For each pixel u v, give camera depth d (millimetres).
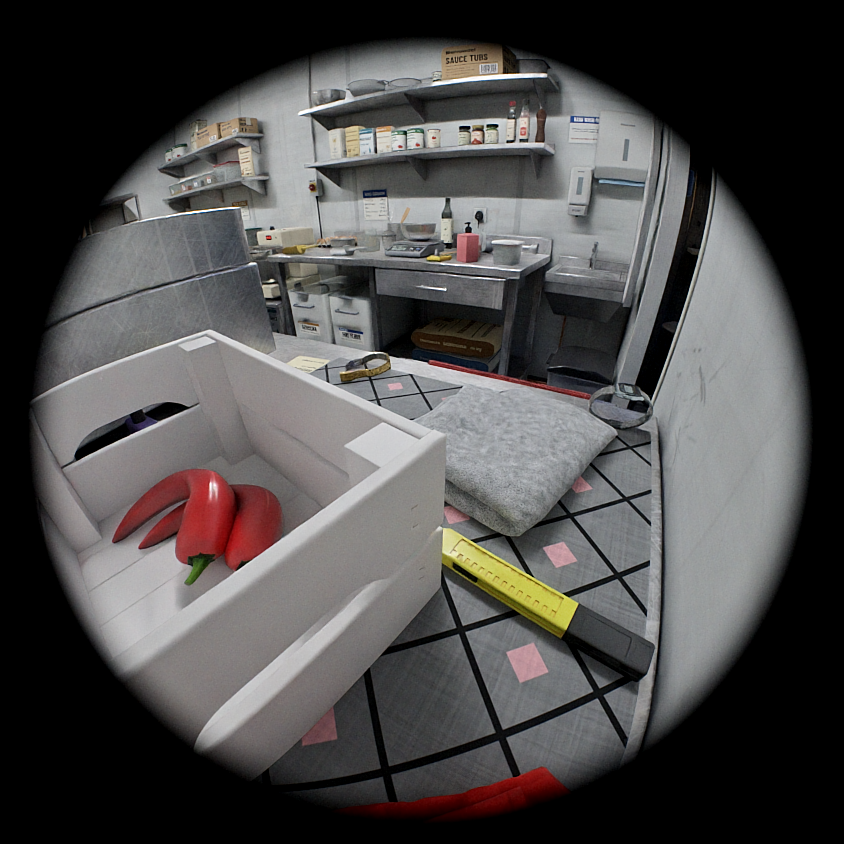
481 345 1939
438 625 240
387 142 1921
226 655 112
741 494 184
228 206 3013
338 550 142
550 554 287
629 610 241
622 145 1415
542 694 199
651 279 1155
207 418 364
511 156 1790
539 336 2254
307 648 162
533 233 1954
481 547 277
